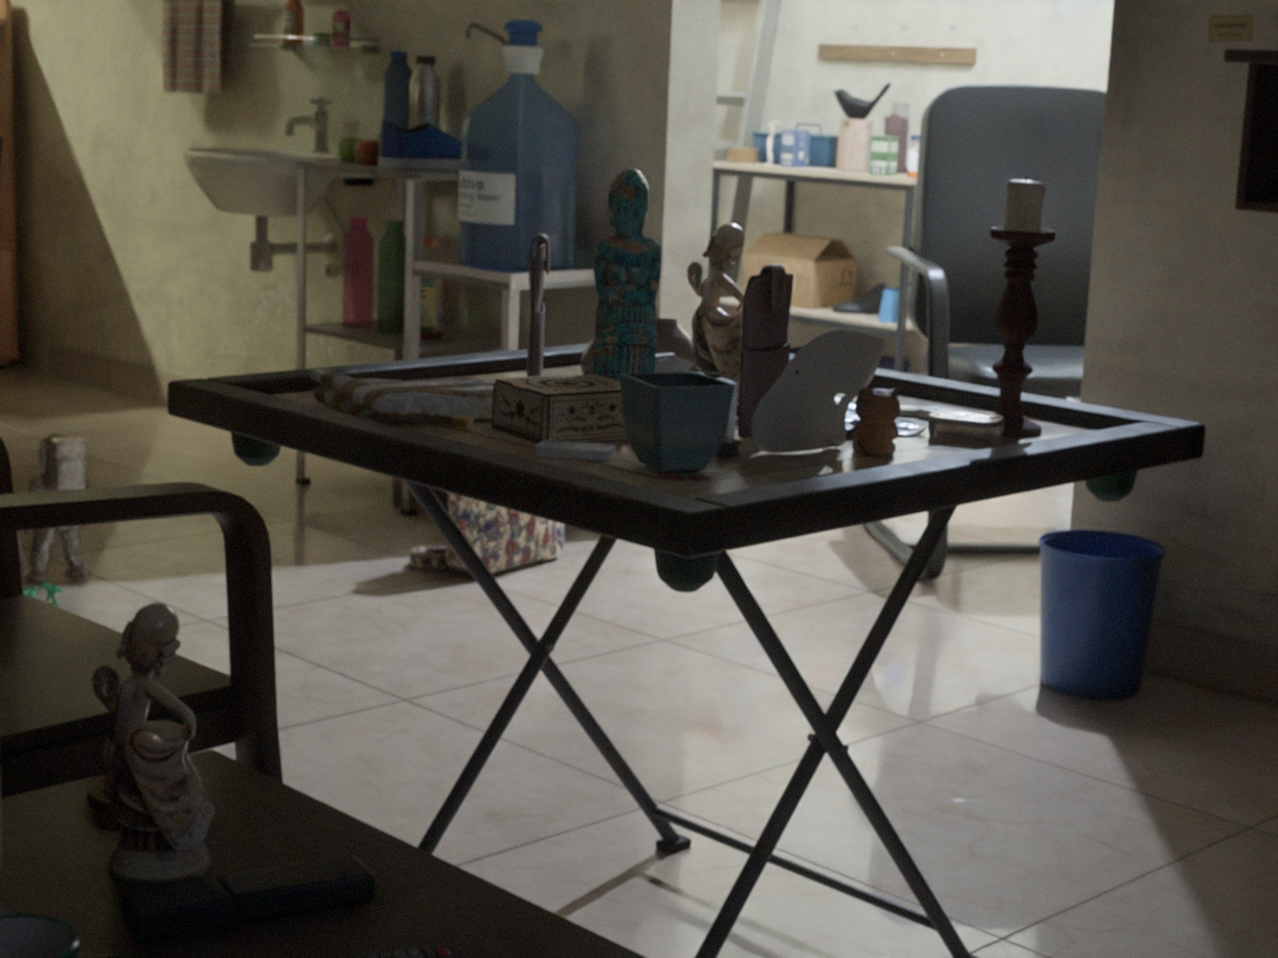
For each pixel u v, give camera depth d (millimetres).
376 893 1573
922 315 4626
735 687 3547
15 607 2299
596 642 3790
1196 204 3575
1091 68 6053
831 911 2614
